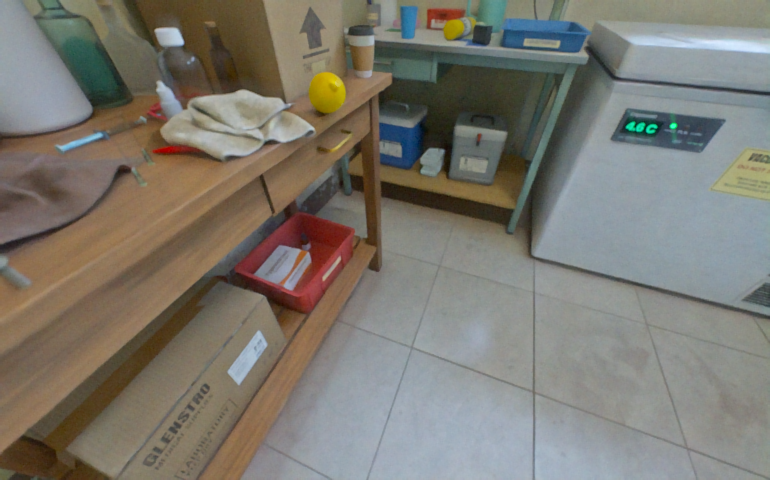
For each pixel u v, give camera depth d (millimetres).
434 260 1309
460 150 1400
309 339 848
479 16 1271
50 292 232
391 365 949
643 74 783
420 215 1558
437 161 1490
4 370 246
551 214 1140
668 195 946
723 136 805
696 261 1047
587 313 1111
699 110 789
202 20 537
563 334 1043
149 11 571
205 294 690
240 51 545
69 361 288
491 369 944
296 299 852
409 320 1075
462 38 1143
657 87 789
